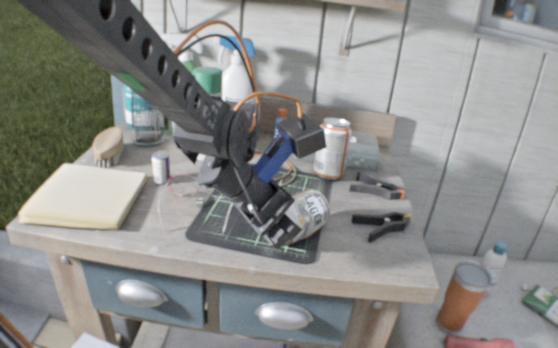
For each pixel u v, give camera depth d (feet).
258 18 3.134
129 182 2.476
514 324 2.945
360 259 2.088
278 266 1.993
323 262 2.047
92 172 2.529
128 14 0.725
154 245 2.044
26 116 7.628
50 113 7.894
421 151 3.566
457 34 3.026
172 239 2.103
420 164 3.630
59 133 7.018
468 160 3.560
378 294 1.975
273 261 2.024
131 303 2.221
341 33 3.124
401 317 3.086
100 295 2.352
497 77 3.155
